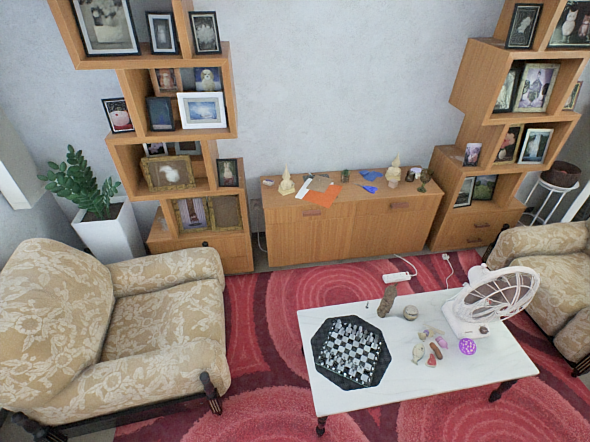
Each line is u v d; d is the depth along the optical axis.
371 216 2.410
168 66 1.556
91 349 1.605
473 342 1.608
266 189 2.365
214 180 2.003
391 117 2.394
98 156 2.233
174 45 1.577
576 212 2.833
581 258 2.360
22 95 1.921
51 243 1.734
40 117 2.014
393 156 2.621
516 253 2.310
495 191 2.660
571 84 1.965
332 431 1.750
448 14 2.004
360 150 2.535
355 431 1.752
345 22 1.942
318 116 2.299
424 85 2.275
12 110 1.964
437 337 1.668
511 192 2.493
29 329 1.385
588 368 1.881
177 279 2.068
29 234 2.090
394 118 2.403
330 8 1.883
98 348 1.747
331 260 2.661
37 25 1.720
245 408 1.832
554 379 1.987
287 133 2.345
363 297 2.444
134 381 1.490
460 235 2.721
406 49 2.099
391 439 1.725
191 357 1.543
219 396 1.719
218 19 1.831
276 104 2.196
